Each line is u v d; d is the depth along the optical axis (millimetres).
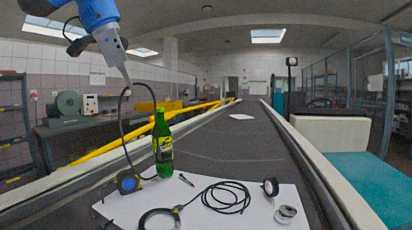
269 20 3240
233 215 272
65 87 1481
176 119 3472
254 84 6470
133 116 2087
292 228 211
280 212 255
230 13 3399
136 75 2917
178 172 464
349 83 2332
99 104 2082
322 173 317
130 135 666
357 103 2222
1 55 582
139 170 459
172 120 3296
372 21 2172
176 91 4636
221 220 259
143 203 298
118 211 255
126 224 223
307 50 5522
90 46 4653
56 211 190
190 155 611
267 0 2649
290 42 5188
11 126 767
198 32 4044
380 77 1509
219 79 6965
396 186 383
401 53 2312
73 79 1594
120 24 3481
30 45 906
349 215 161
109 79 2253
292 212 244
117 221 225
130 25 3668
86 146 1821
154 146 396
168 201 316
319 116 1116
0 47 549
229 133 954
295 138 635
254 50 6290
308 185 372
